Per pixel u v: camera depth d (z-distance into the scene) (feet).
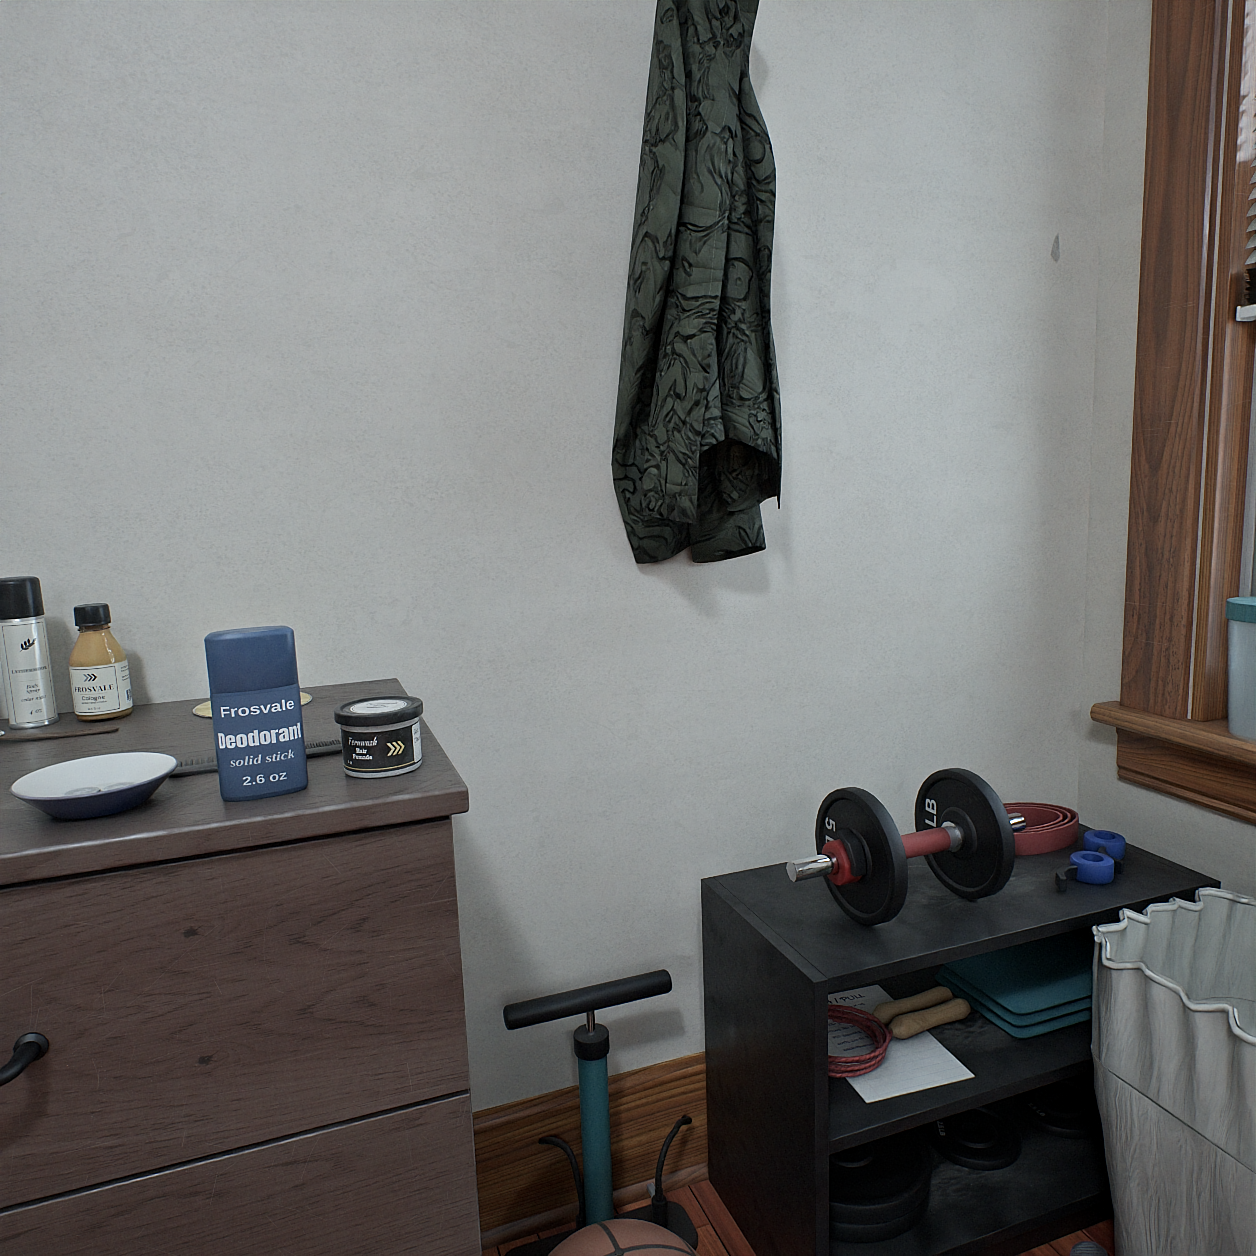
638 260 3.616
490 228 3.705
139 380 3.354
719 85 3.518
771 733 4.463
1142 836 4.821
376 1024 2.382
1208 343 4.245
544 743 4.072
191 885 2.182
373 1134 2.418
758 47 3.988
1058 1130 4.438
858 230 4.268
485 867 4.054
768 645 4.393
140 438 3.380
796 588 4.405
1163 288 4.366
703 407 3.520
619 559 4.079
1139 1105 3.492
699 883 4.436
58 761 2.699
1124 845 4.347
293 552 3.611
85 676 3.113
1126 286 4.623
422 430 3.718
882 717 4.674
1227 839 4.377
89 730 3.007
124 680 3.195
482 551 3.866
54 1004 2.114
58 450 3.296
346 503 3.655
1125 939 3.871
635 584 4.120
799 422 4.294
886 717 4.683
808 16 4.048
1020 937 3.739
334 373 3.577
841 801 3.880
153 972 2.179
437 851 2.377
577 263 3.843
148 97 3.249
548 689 4.045
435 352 3.695
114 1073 2.178
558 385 3.883
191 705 3.351
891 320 4.390
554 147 3.749
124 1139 2.206
